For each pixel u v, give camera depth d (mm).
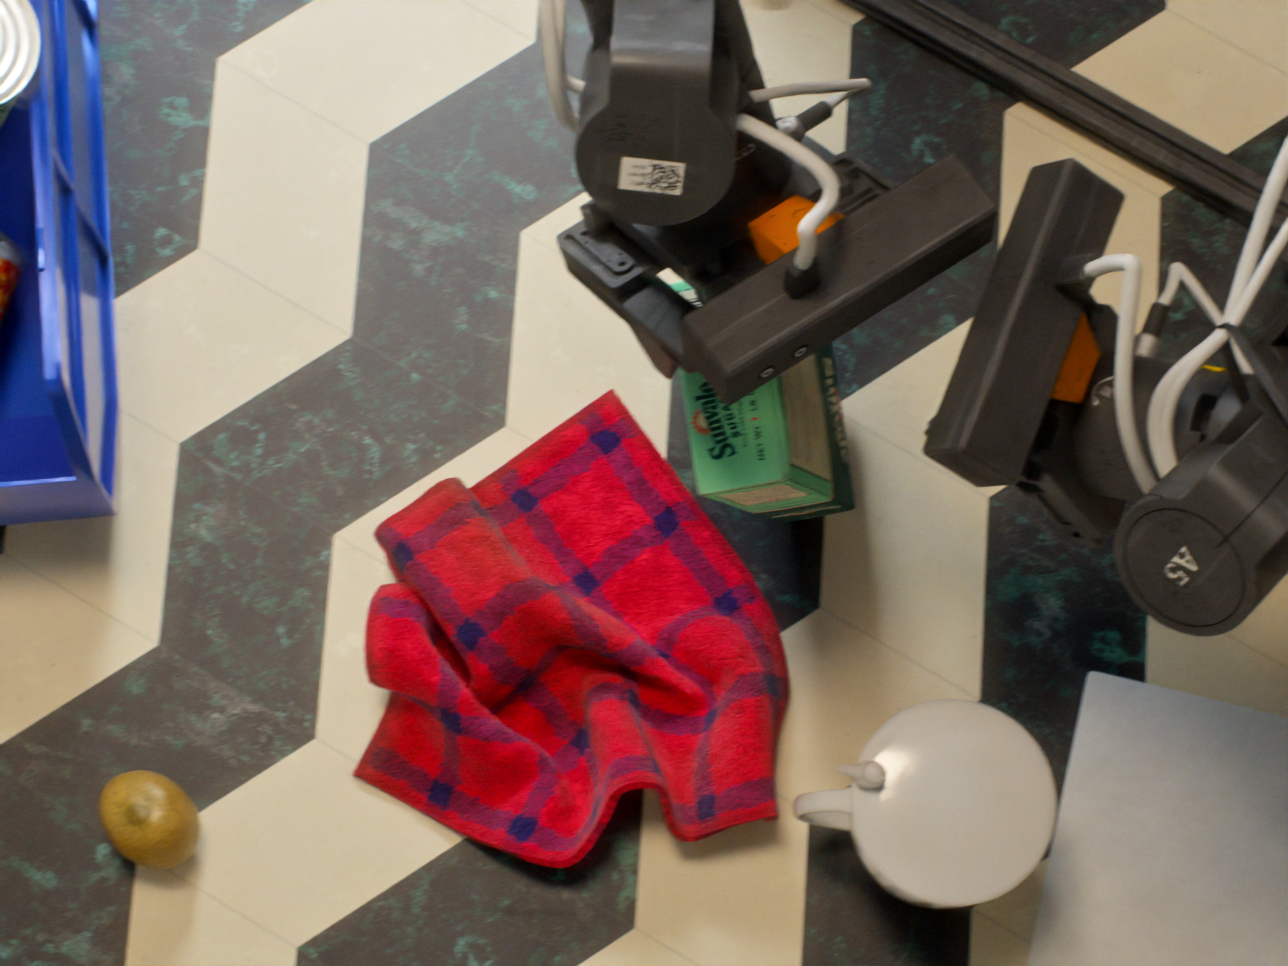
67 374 1356
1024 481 1306
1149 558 1142
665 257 1200
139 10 1537
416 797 1449
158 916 1439
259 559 1477
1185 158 1509
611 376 1499
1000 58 1516
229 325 1502
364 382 1497
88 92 1502
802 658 1470
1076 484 1232
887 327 1506
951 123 1530
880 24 1541
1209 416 1201
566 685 1460
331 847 1447
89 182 1477
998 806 1347
